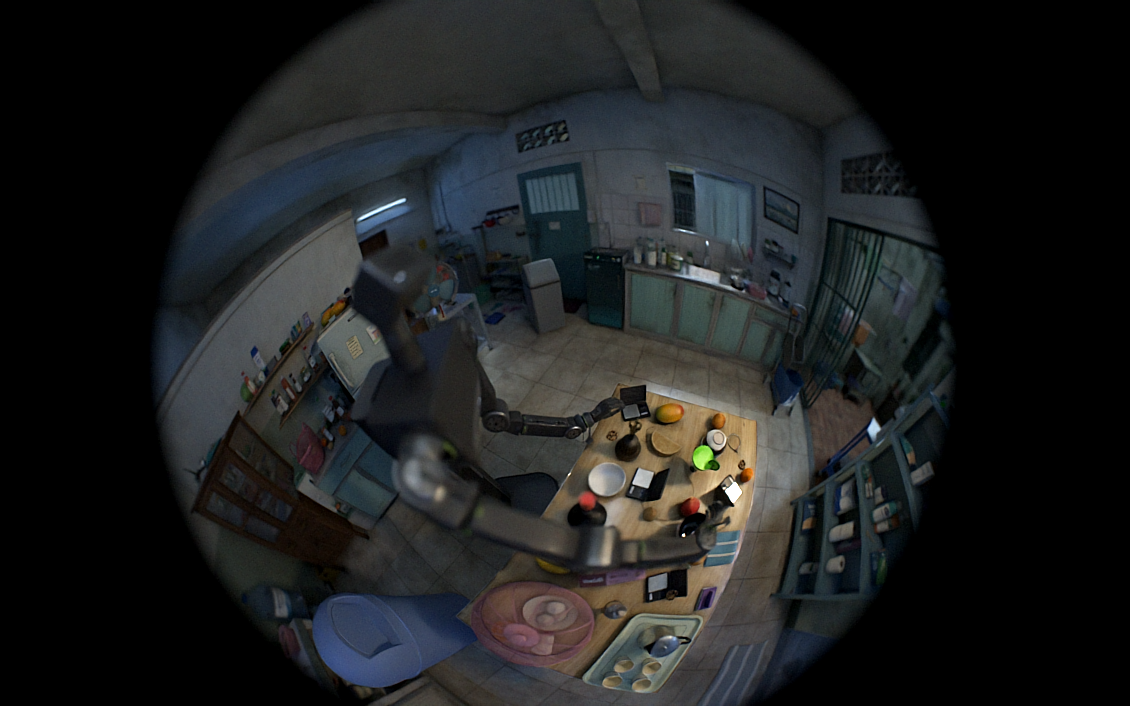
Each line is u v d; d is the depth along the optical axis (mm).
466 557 937
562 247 2829
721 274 1786
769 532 512
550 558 247
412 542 954
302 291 627
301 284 601
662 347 2292
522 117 1474
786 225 862
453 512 229
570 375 2178
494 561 932
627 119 1106
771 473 887
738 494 467
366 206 2030
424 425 288
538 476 1217
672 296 1938
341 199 1451
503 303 3577
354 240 912
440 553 929
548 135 1652
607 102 984
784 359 1209
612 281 2229
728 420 743
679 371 1992
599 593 352
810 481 538
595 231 2442
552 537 255
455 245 3743
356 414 313
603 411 815
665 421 796
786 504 584
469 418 428
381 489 1082
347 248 884
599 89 834
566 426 805
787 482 722
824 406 921
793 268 1089
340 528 597
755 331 1531
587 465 756
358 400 346
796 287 1174
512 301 3613
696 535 307
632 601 296
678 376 1947
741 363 1844
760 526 607
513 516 267
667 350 2245
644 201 1855
